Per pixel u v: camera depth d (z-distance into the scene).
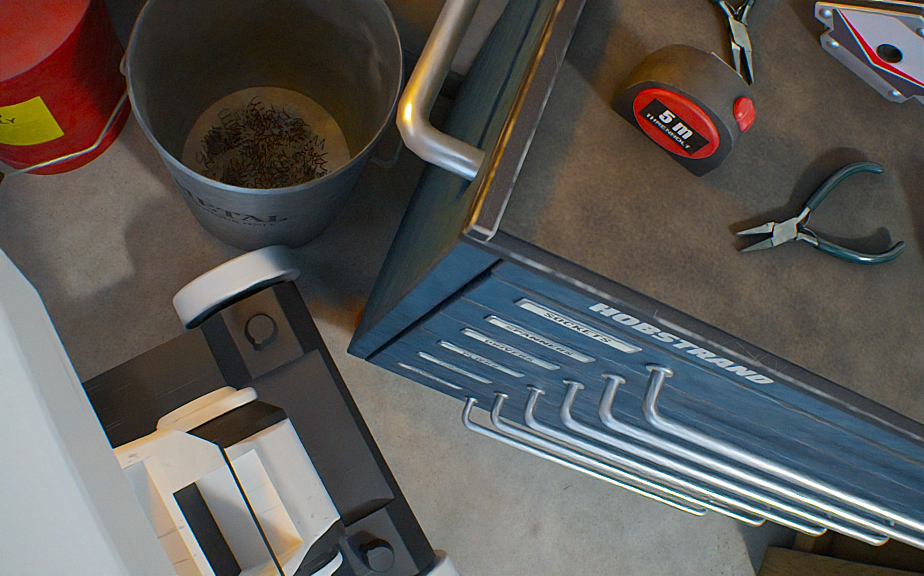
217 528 0.630
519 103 0.463
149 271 1.338
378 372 1.391
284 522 0.637
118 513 0.110
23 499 0.074
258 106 1.392
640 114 0.467
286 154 1.387
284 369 1.171
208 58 1.221
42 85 1.029
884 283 0.512
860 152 0.527
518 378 0.863
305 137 1.379
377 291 1.107
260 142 1.341
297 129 1.369
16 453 0.076
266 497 0.638
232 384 1.160
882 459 0.609
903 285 0.516
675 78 0.433
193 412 0.691
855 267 0.509
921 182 0.535
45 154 1.240
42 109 1.088
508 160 0.454
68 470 0.081
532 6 0.691
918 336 0.512
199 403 0.706
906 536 0.708
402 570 1.135
